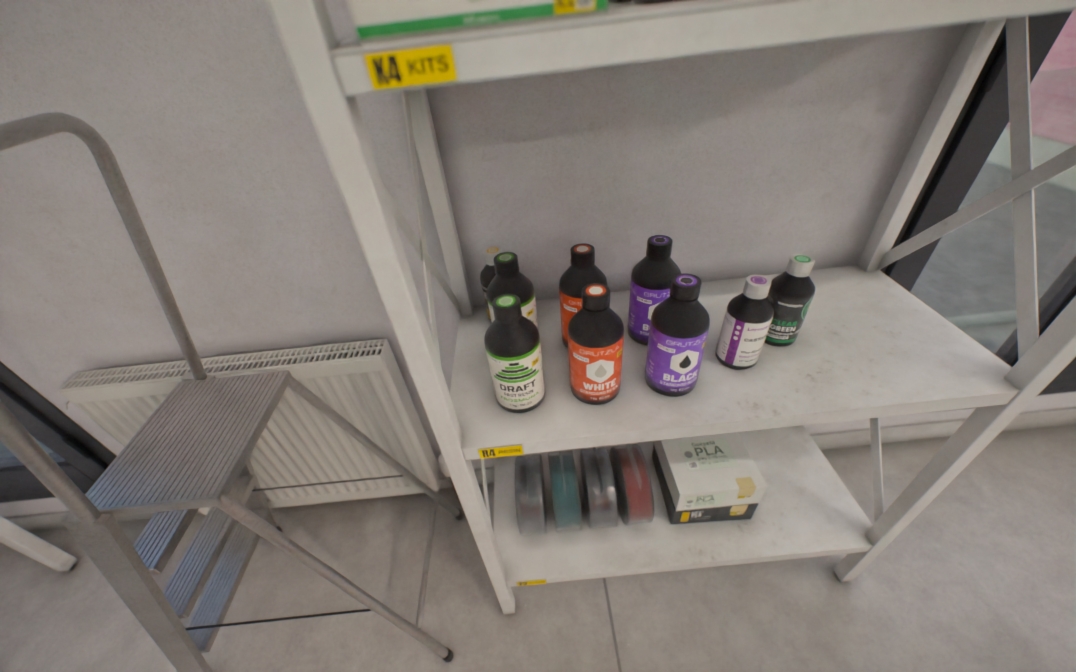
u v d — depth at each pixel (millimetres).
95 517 678
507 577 1072
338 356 1026
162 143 776
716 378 770
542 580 1067
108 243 892
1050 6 358
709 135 820
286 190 843
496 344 660
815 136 832
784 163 863
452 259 900
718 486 1040
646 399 748
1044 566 1178
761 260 1008
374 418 1152
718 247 979
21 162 784
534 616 1203
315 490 1358
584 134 807
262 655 1192
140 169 803
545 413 745
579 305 777
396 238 476
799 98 787
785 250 994
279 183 833
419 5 347
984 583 1161
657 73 749
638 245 964
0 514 1509
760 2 344
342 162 403
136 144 775
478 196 872
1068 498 1312
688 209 915
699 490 1037
